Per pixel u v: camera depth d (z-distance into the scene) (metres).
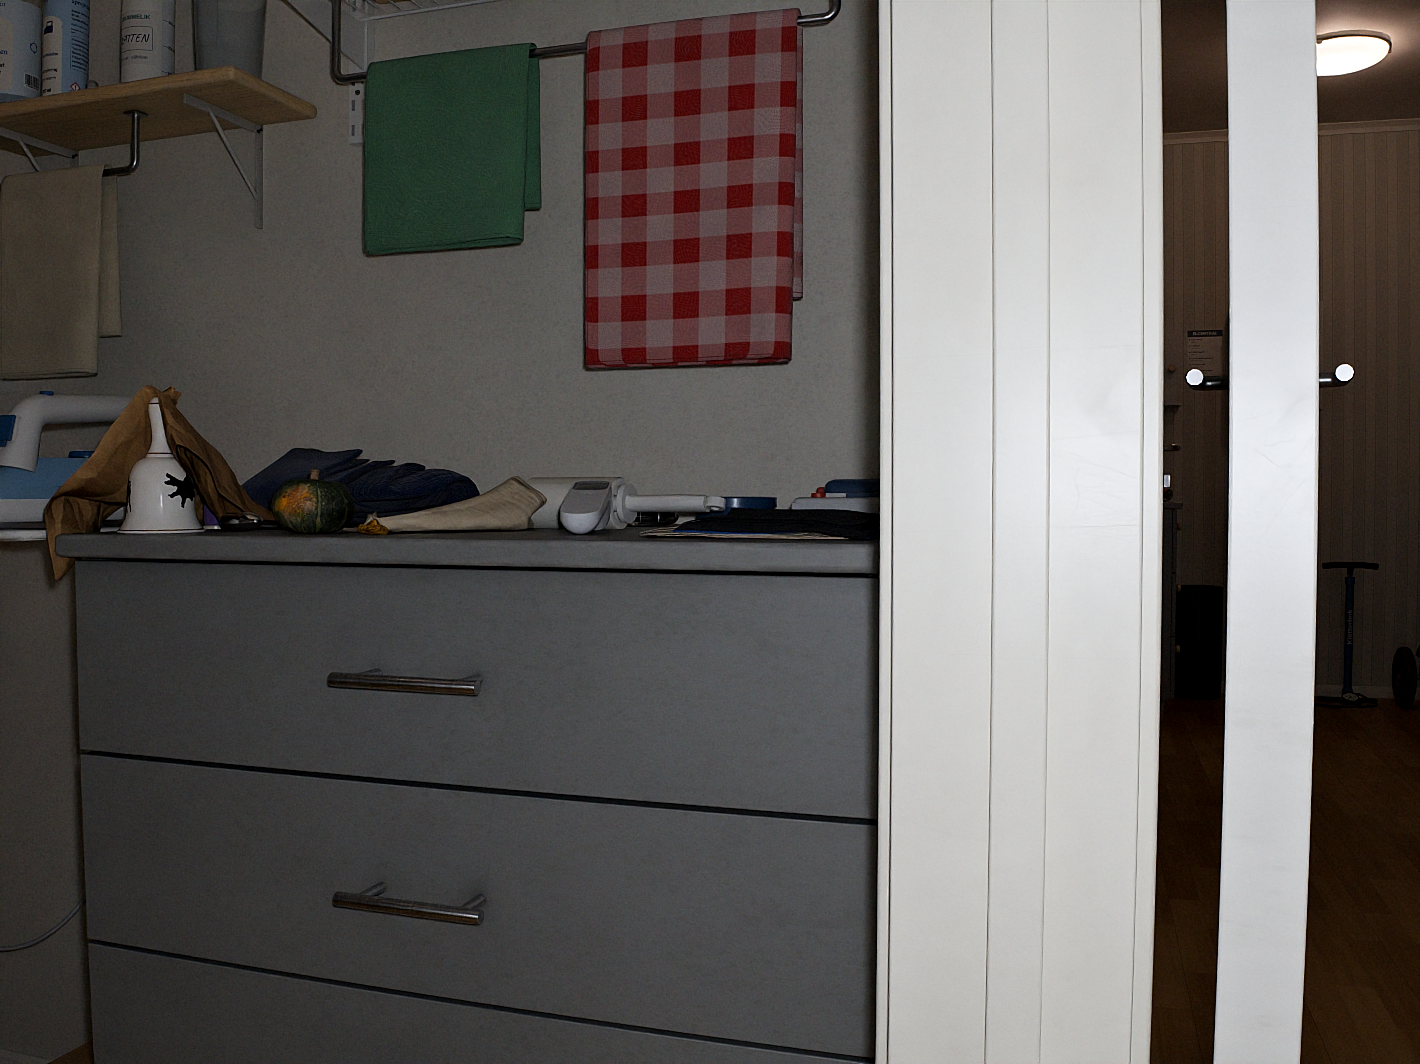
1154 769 0.595
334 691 1.021
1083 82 0.570
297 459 1.327
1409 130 4.901
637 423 1.401
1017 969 0.581
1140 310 0.566
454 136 1.276
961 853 0.600
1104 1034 0.581
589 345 1.239
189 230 1.586
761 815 0.913
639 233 1.218
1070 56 0.572
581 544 0.927
